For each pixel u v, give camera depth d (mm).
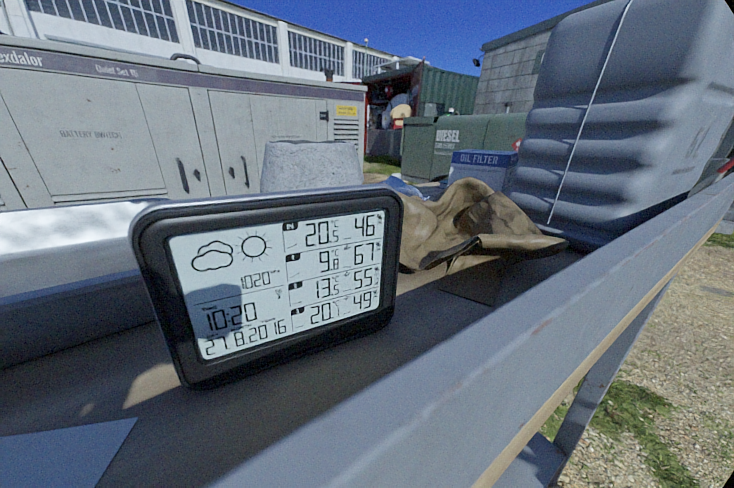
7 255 285
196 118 1350
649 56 249
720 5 213
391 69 8305
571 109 302
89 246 315
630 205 282
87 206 313
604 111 279
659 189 290
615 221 288
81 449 124
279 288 149
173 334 129
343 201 144
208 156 1435
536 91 328
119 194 1288
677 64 237
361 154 1969
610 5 269
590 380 667
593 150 291
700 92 242
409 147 3213
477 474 110
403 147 3327
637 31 253
